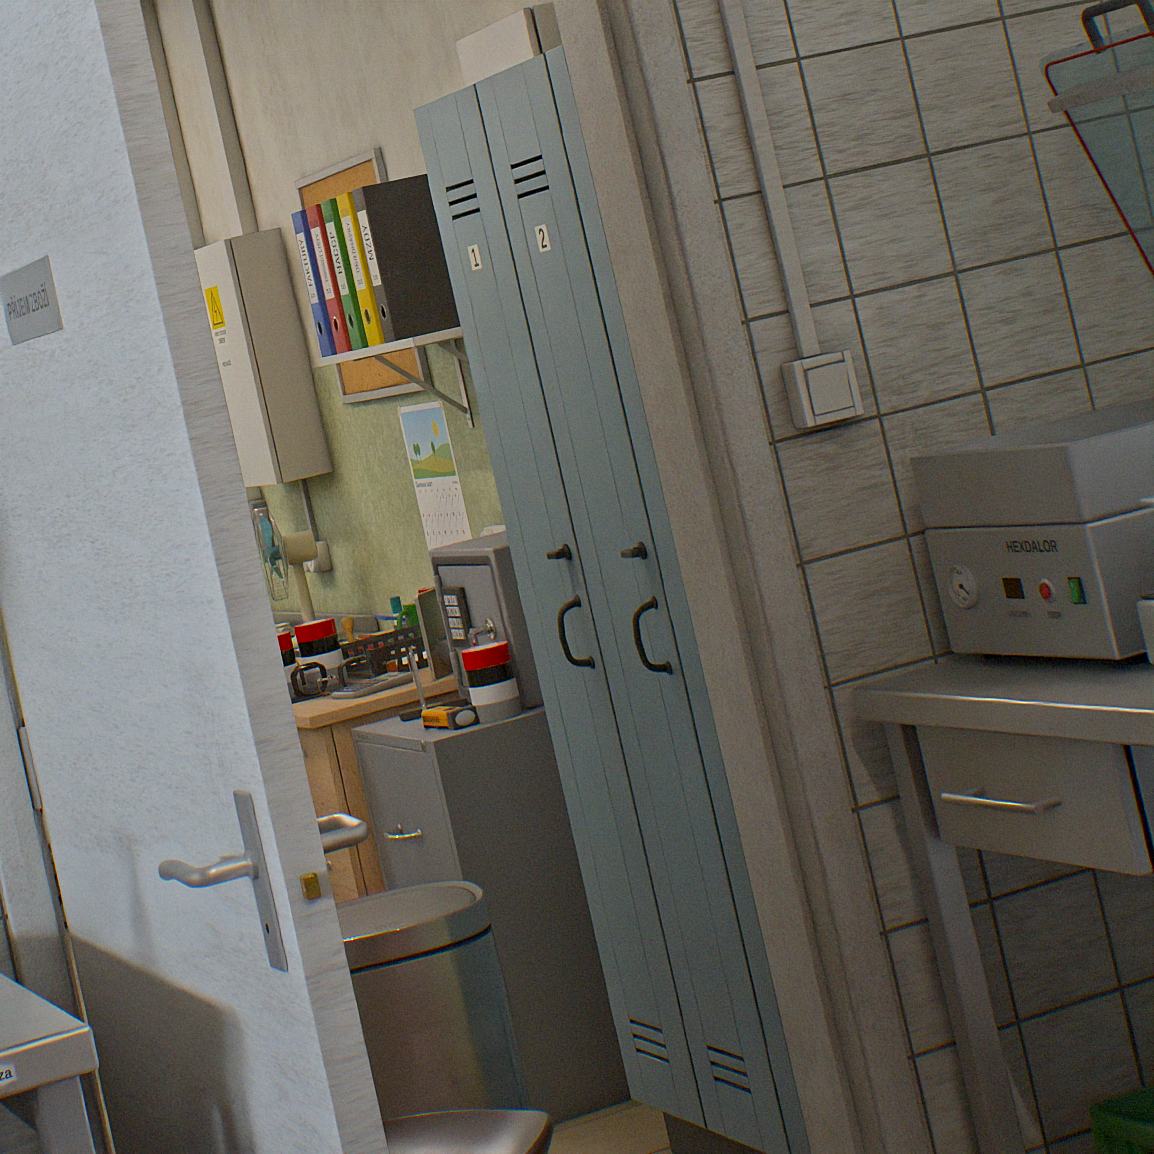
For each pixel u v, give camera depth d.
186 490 2.552
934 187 3.802
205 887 2.743
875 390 3.743
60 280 2.828
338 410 7.424
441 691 5.980
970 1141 3.658
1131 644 3.303
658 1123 5.281
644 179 3.729
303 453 7.532
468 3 6.166
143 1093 3.145
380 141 6.797
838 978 3.640
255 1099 2.716
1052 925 3.728
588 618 4.860
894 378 3.752
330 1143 2.511
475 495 6.650
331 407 7.470
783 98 3.752
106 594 2.889
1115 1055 3.733
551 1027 5.447
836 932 3.635
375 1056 4.544
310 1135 2.565
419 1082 4.542
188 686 2.666
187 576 2.601
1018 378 3.806
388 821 5.769
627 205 3.793
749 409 3.671
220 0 7.698
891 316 3.761
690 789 4.608
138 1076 3.153
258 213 7.732
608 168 3.825
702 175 3.689
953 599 3.587
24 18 2.771
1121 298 3.865
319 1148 2.546
